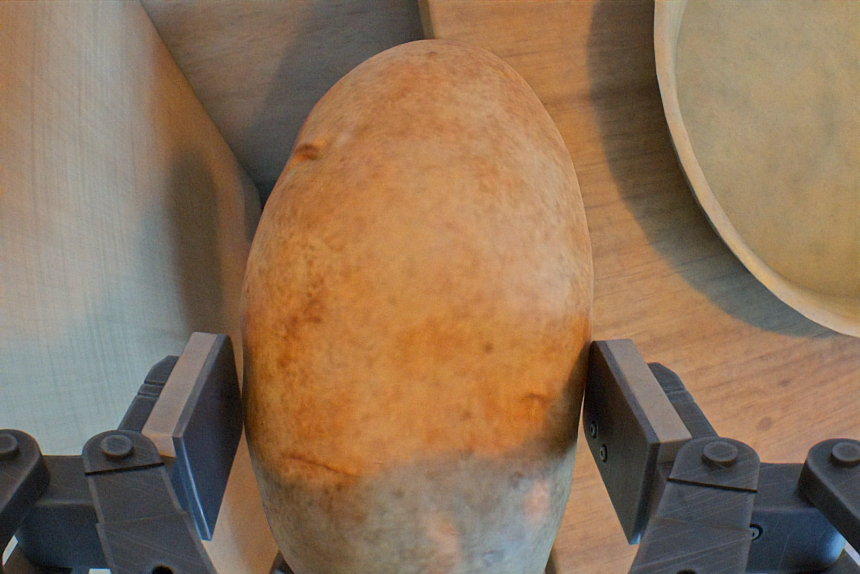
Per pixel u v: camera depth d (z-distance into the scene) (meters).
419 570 0.097
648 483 0.096
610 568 0.241
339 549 0.097
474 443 0.107
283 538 0.103
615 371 0.115
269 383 0.111
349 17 0.472
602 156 0.289
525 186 0.128
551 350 0.119
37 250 0.179
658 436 0.096
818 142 0.304
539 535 0.108
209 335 0.116
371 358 0.109
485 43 0.293
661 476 0.092
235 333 0.501
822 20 0.324
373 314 0.111
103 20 0.287
